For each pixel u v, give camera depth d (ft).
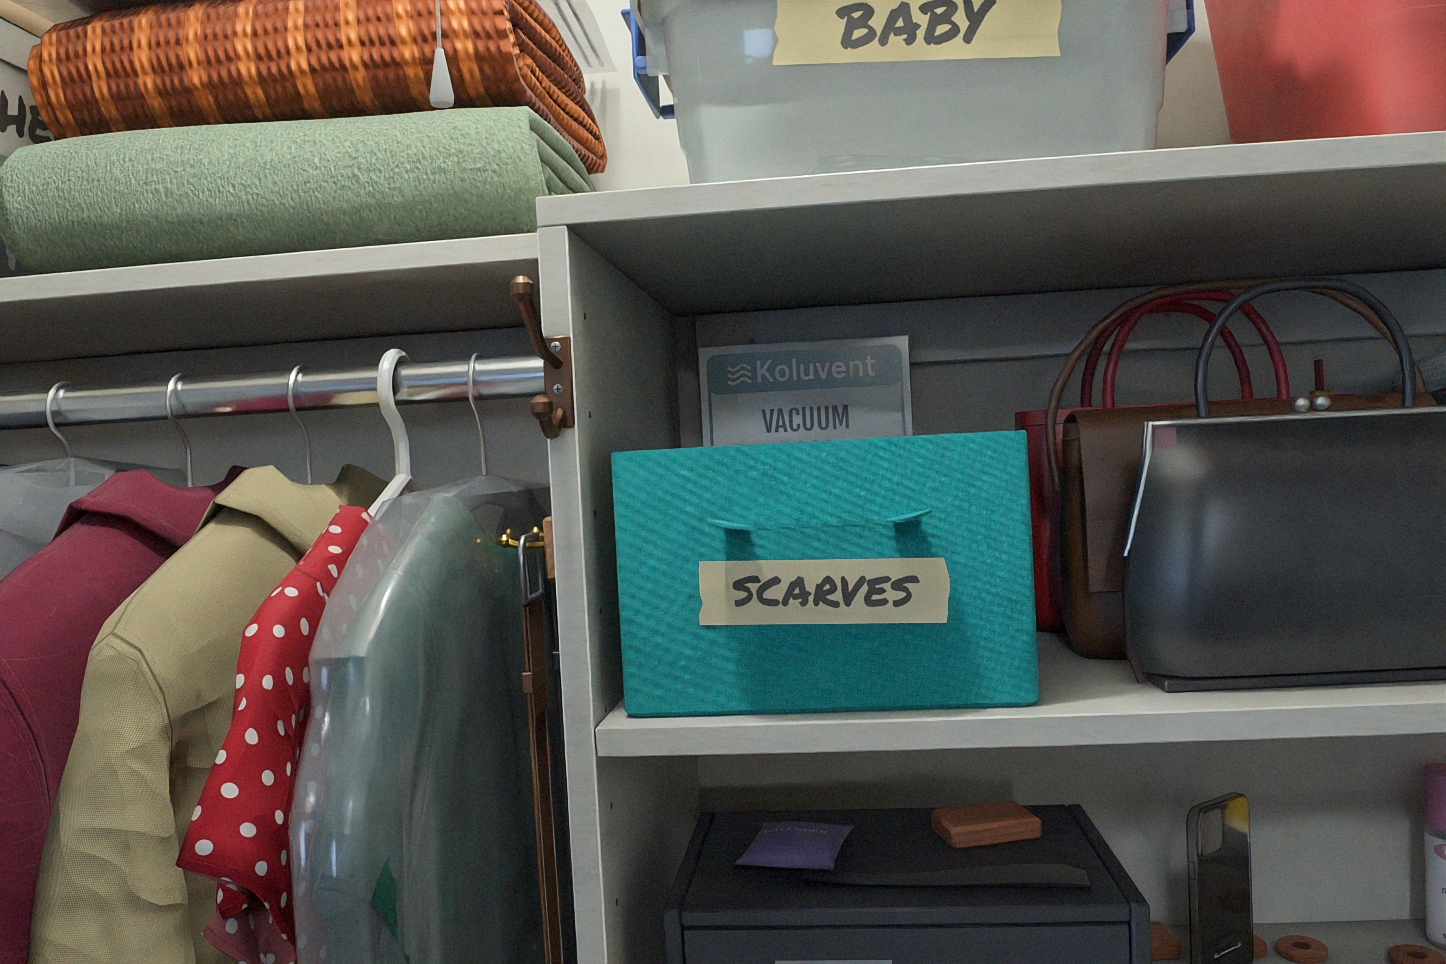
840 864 2.527
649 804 2.766
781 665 2.232
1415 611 2.142
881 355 3.364
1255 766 3.519
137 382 2.732
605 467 2.452
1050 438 2.760
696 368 3.634
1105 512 2.554
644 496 2.256
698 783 3.650
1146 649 2.270
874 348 3.365
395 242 2.672
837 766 3.665
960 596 2.191
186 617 2.068
